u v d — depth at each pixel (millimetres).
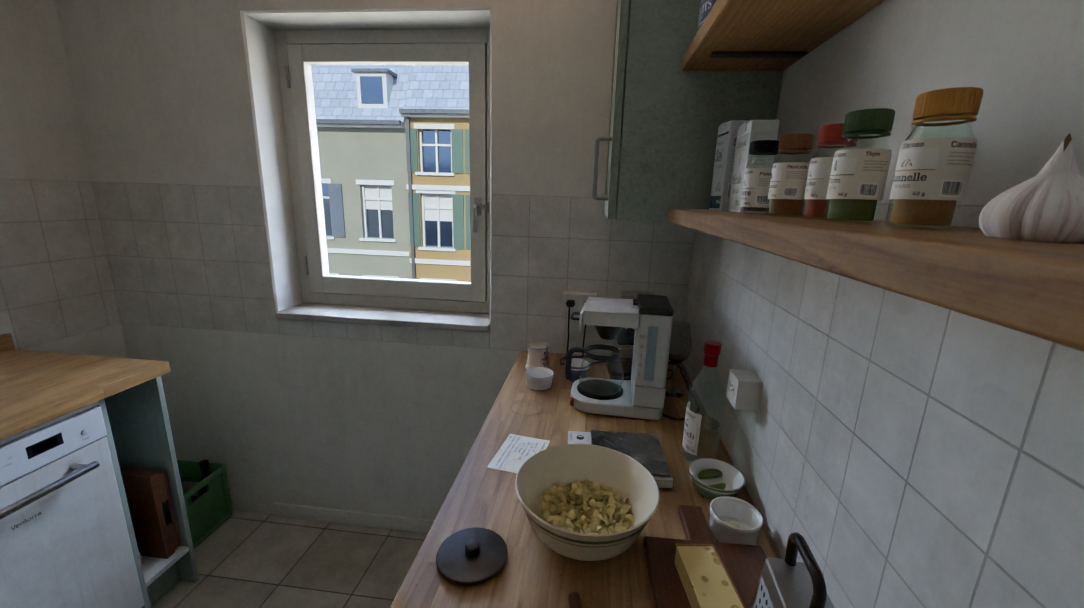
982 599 374
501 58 1498
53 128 1646
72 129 1706
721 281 1187
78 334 1765
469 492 886
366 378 1845
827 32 668
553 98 1509
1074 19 334
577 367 1395
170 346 1920
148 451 1575
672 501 878
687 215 747
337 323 1801
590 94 1492
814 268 691
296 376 1882
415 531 1984
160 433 1550
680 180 941
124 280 1870
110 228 1820
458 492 885
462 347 1762
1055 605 317
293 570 1768
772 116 893
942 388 429
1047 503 326
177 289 1851
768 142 607
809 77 762
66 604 1259
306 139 1789
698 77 892
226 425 1983
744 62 822
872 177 386
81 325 1773
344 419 1904
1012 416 357
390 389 1844
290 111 1783
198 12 1579
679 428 1162
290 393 1905
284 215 1831
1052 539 321
